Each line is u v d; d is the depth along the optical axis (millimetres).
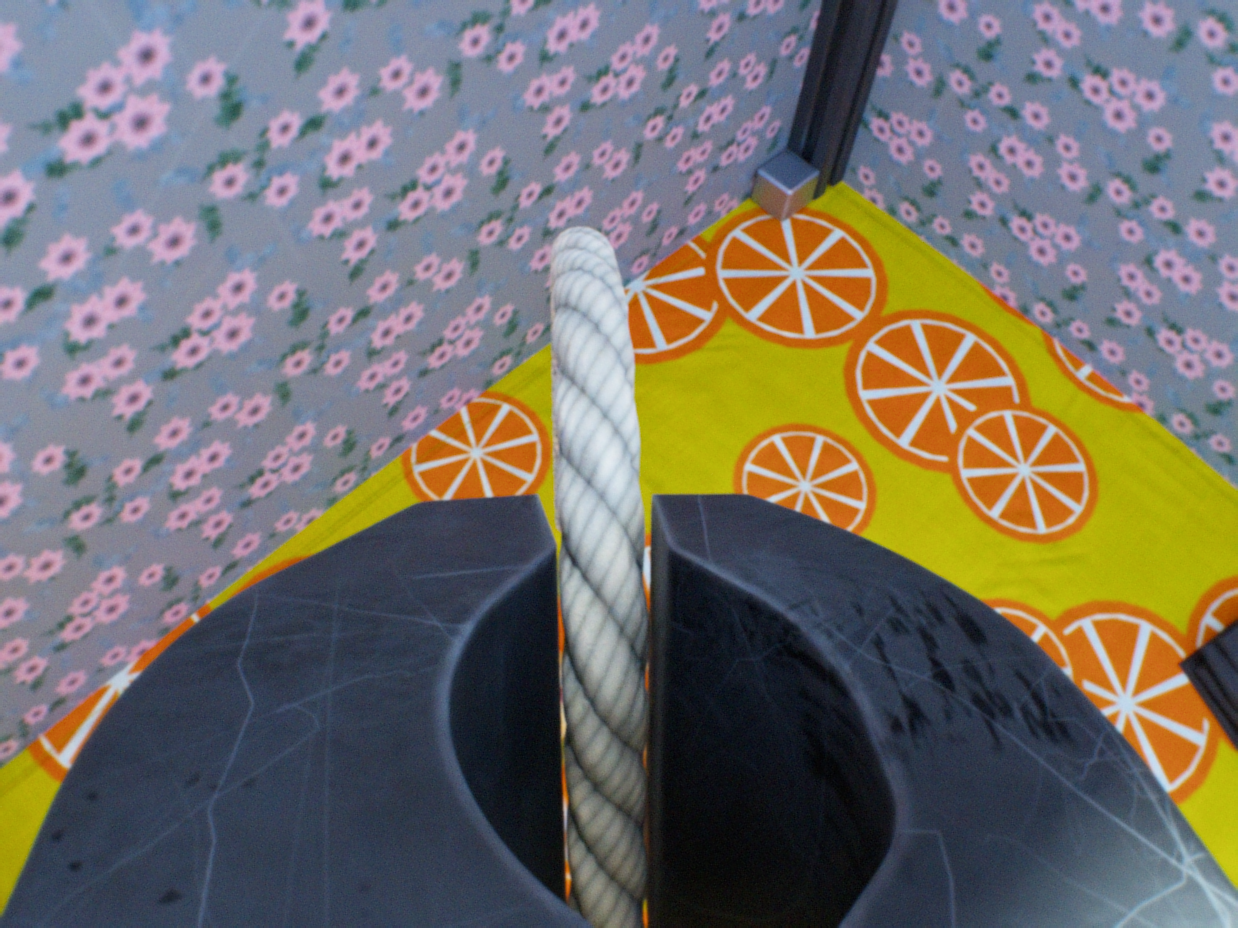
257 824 51
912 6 488
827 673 68
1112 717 449
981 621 73
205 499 402
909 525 495
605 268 143
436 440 506
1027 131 485
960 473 511
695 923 101
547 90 387
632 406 127
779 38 491
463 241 417
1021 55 458
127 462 350
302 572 86
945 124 523
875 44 511
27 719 402
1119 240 483
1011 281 558
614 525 118
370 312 402
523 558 88
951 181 546
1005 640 69
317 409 420
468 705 72
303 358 390
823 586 80
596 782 121
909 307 565
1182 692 456
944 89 508
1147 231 466
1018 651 68
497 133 383
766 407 525
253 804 52
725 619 84
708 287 564
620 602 115
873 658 67
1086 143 462
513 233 441
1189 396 506
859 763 61
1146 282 485
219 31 258
